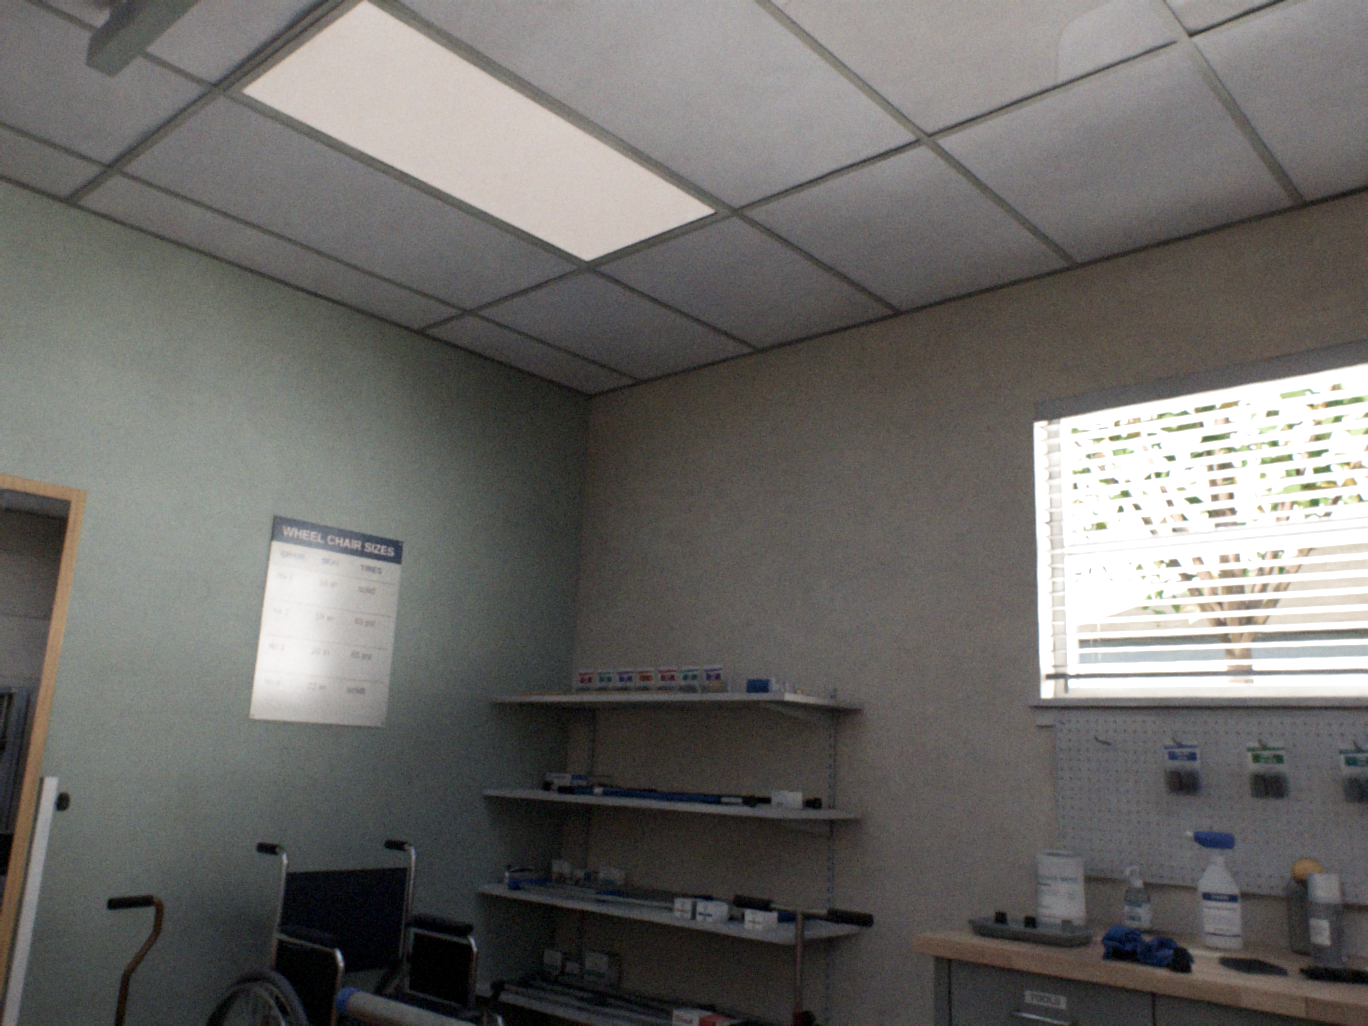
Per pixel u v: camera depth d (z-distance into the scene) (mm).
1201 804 2898
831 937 3554
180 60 2616
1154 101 2601
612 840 4278
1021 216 3139
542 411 4642
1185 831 2912
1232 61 2450
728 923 3387
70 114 2867
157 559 3409
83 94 2774
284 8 2416
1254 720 2853
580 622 4632
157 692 3365
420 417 4184
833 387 3982
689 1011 3391
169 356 3508
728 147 2867
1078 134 2741
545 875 4378
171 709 3389
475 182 3101
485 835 4188
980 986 2505
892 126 2742
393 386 4111
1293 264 3022
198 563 3500
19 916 2737
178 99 2775
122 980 2996
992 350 3582
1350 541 2854
